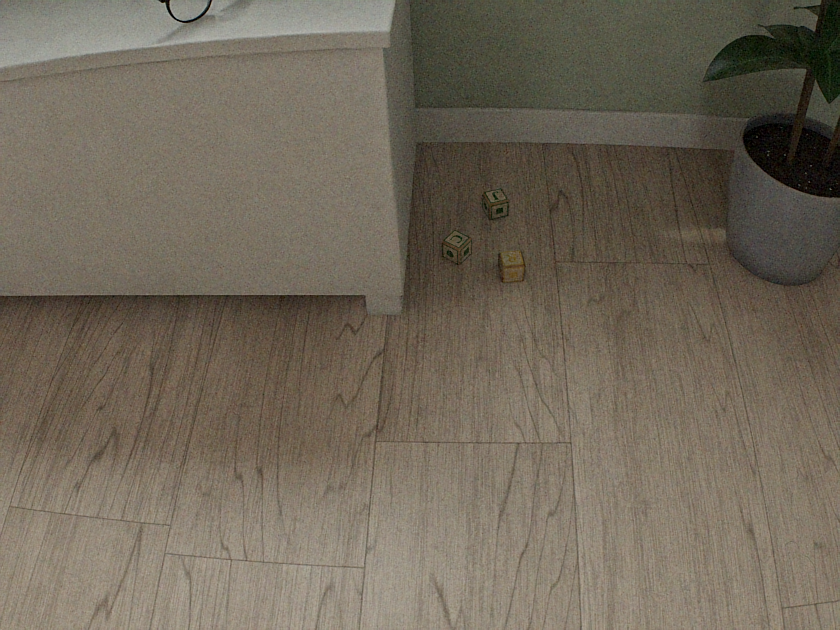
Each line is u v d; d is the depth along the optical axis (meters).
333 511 0.928
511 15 1.211
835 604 0.798
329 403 1.034
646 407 1.008
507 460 0.967
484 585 0.858
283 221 0.993
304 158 0.916
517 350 1.081
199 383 1.063
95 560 0.883
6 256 1.056
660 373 1.044
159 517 0.925
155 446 0.995
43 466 0.974
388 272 1.055
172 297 1.173
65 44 0.817
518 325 1.110
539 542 0.890
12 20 0.889
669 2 1.168
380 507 0.930
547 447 0.976
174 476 0.964
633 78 1.286
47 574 0.867
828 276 1.151
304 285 1.080
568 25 1.218
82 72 0.823
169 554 0.891
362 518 0.921
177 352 1.101
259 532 0.911
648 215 1.255
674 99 1.310
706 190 1.294
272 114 0.870
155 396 1.050
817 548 0.851
